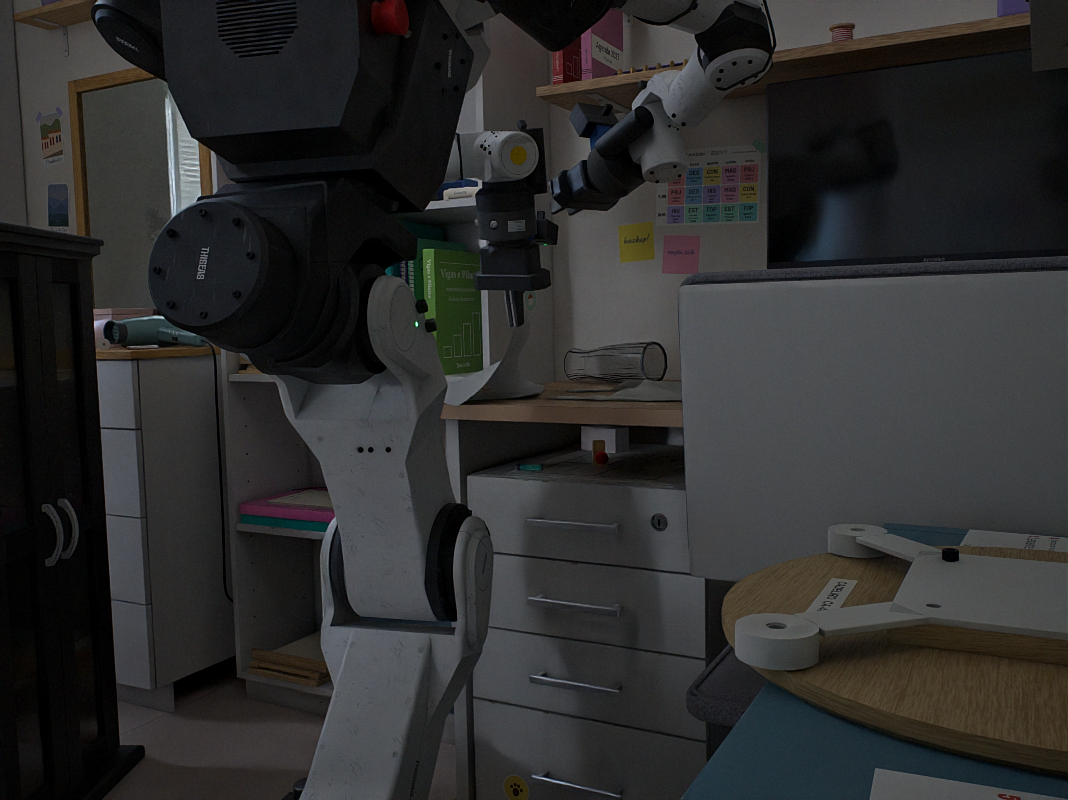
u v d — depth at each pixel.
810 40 1.758
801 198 1.620
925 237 1.534
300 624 2.372
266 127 0.858
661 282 1.933
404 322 0.948
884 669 0.450
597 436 1.770
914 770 0.375
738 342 0.911
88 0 2.490
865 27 1.711
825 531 0.907
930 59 1.582
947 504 0.850
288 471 2.322
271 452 2.270
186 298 0.773
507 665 1.534
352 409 1.037
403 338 0.946
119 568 2.117
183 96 0.877
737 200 1.845
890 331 0.845
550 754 1.511
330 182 0.864
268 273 0.764
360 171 0.907
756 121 1.816
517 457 1.702
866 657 0.466
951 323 0.821
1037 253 1.462
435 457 1.123
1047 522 0.815
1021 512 0.823
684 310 0.930
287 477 2.320
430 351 1.014
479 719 1.569
